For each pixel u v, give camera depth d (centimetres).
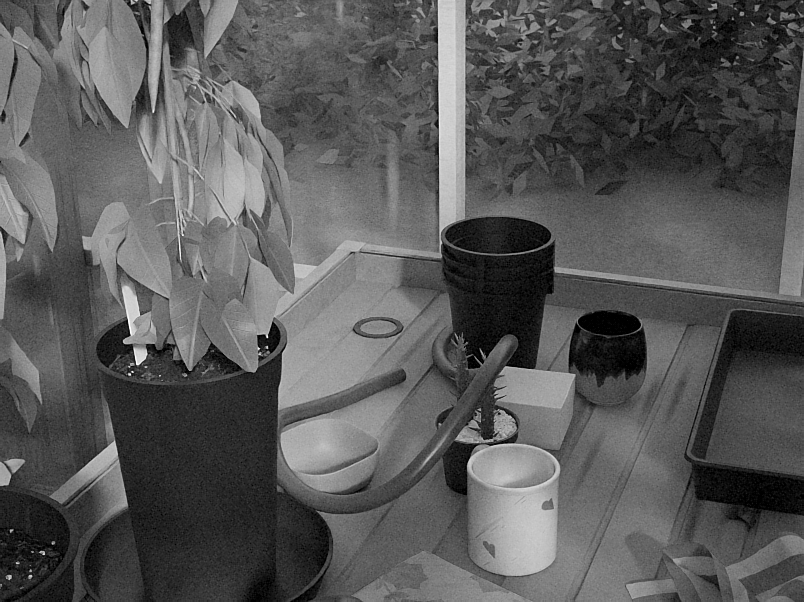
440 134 233.7
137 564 120.0
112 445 131.8
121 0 90.8
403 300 175.2
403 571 116.8
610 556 120.6
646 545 122.1
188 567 110.5
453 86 229.5
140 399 103.4
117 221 100.1
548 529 117.2
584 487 131.6
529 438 138.6
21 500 87.8
